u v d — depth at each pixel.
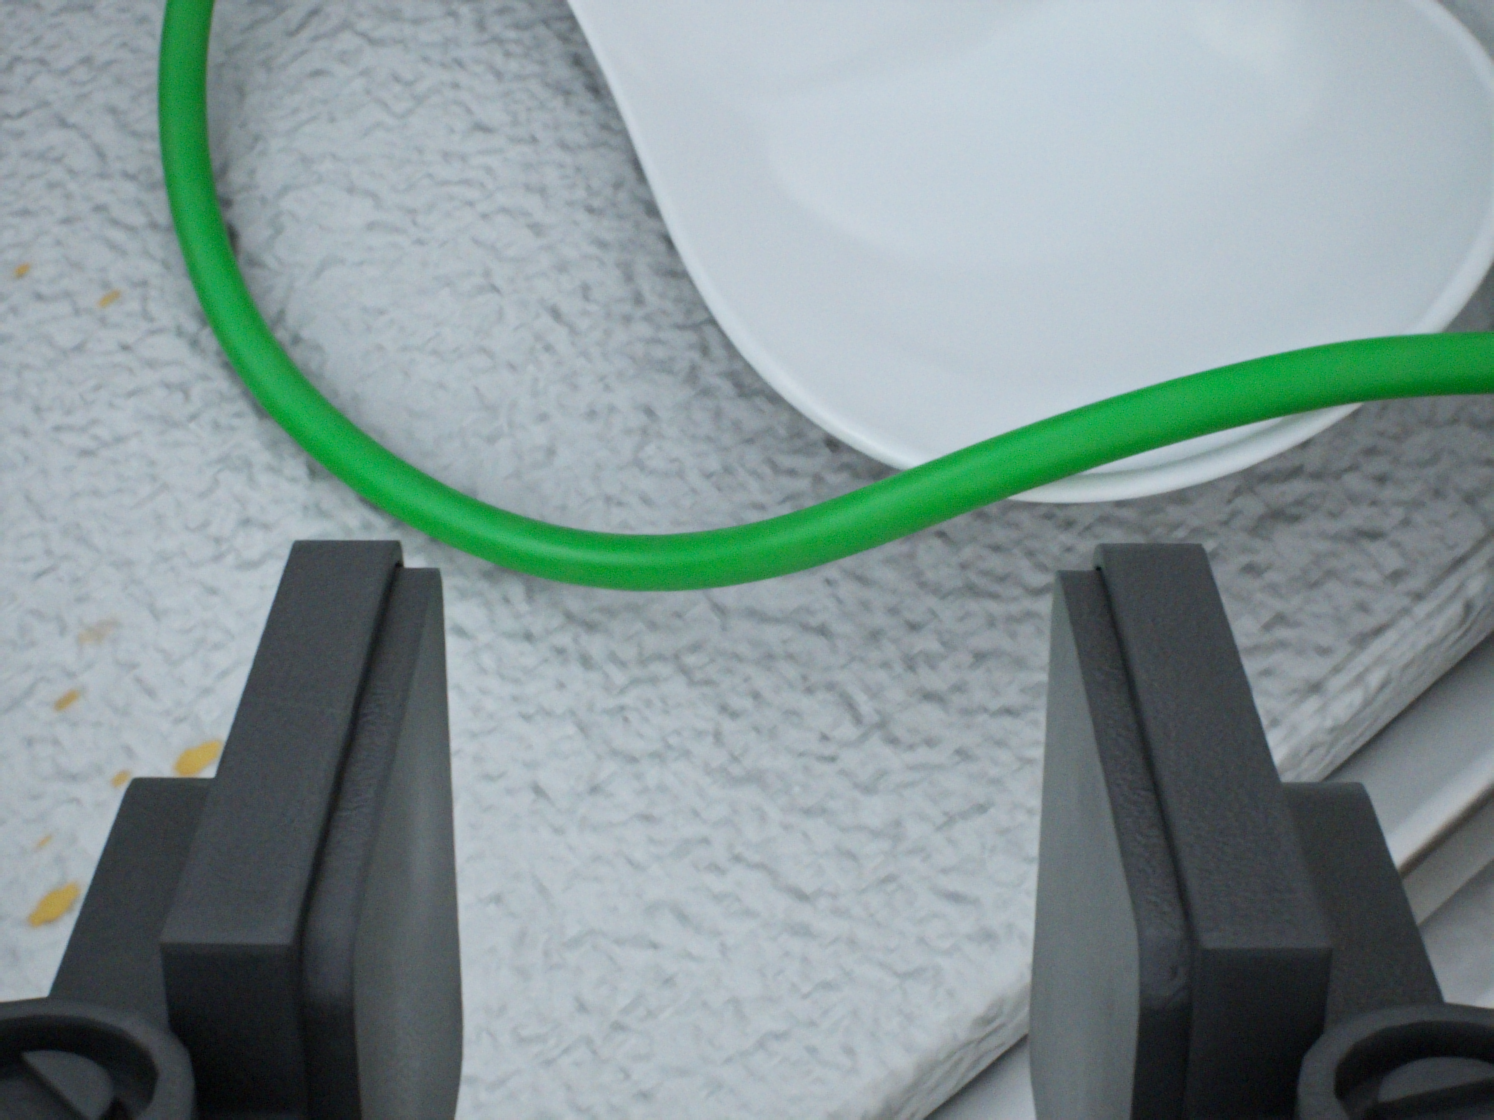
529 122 0.344
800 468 0.318
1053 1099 0.144
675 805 0.302
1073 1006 0.136
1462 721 0.314
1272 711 0.298
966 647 0.306
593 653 0.312
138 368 0.337
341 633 0.134
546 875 0.301
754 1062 0.289
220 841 0.117
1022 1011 0.296
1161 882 0.117
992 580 0.309
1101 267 0.312
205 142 0.342
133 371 0.336
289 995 0.111
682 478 0.320
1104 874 0.124
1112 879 0.122
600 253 0.334
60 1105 0.107
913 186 0.327
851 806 0.300
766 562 0.287
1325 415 0.268
